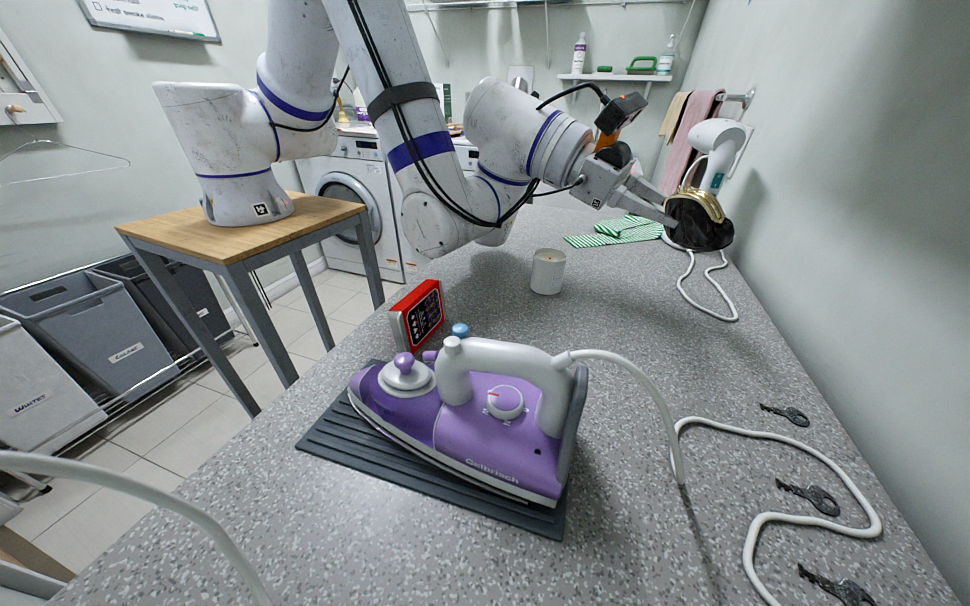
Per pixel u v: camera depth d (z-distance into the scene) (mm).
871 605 218
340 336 1827
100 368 1190
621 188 427
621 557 237
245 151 716
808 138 535
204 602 210
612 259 661
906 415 295
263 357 1672
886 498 277
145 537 239
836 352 385
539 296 534
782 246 538
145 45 1301
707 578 228
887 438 307
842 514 265
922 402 285
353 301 2127
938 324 286
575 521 256
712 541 247
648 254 686
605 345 435
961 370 262
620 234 766
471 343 235
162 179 1443
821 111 517
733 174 805
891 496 292
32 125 1089
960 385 261
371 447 297
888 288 339
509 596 217
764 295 557
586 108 1988
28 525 1021
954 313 276
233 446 301
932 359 285
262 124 724
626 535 249
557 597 217
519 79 1970
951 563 242
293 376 852
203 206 757
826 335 406
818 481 288
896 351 317
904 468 287
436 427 257
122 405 1404
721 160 608
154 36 1320
